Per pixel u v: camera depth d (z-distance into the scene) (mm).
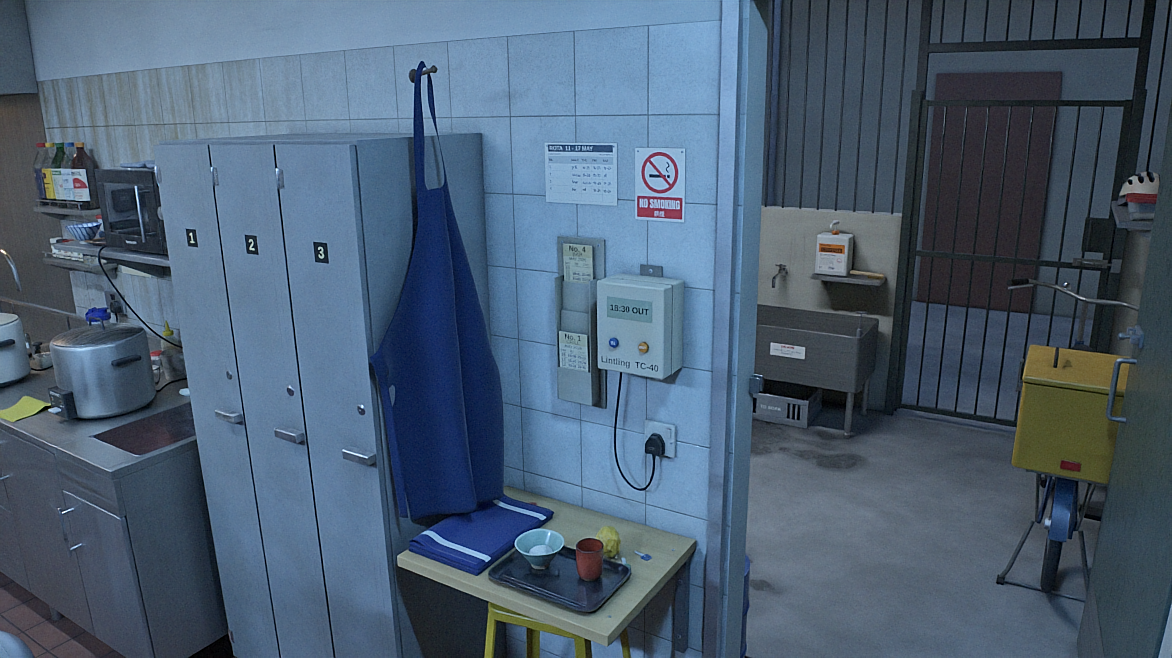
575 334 2037
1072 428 2585
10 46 3206
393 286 1904
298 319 1973
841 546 3362
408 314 1929
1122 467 2328
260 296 2036
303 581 2242
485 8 2012
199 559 2503
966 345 6143
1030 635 2748
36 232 3621
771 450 4325
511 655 2531
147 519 2335
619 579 1870
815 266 4715
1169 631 1563
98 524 2358
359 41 2267
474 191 2114
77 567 2531
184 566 2460
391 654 2098
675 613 2102
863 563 3231
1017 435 2689
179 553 2440
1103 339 4070
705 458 1976
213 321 2178
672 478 2043
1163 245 2126
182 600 2467
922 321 6847
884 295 4682
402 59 2197
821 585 3089
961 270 7254
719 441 1910
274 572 2315
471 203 2110
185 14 2664
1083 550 2898
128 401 2619
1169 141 2186
